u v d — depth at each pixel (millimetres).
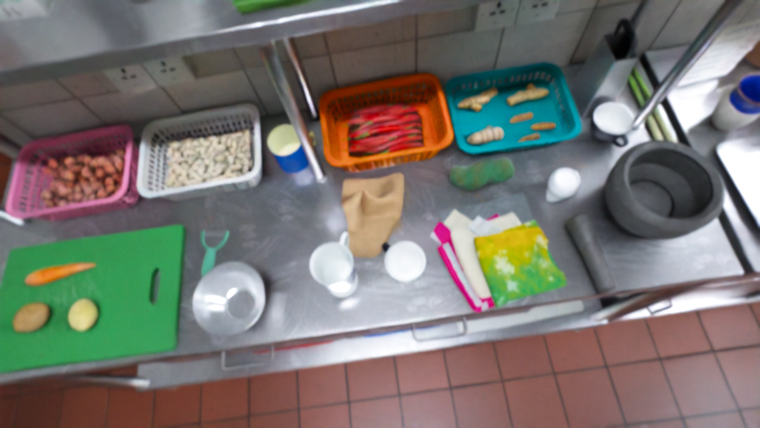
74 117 1026
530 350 1608
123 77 886
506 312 973
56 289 947
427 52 978
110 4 616
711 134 954
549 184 896
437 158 1000
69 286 947
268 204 997
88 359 877
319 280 772
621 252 871
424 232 930
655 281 841
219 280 899
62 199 1010
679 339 1572
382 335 1322
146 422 1644
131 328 894
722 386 1499
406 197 968
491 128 992
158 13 598
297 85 1023
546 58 1047
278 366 1463
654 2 929
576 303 1431
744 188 879
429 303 869
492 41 973
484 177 926
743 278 970
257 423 1603
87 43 588
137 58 596
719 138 948
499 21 876
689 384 1511
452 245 899
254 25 571
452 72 1050
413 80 998
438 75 1053
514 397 1551
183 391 1677
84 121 1043
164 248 961
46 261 978
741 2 665
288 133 1007
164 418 1644
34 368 888
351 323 869
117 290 932
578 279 858
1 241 1030
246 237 969
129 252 966
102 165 1037
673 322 1597
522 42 987
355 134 987
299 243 950
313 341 1004
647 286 840
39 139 1034
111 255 967
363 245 917
